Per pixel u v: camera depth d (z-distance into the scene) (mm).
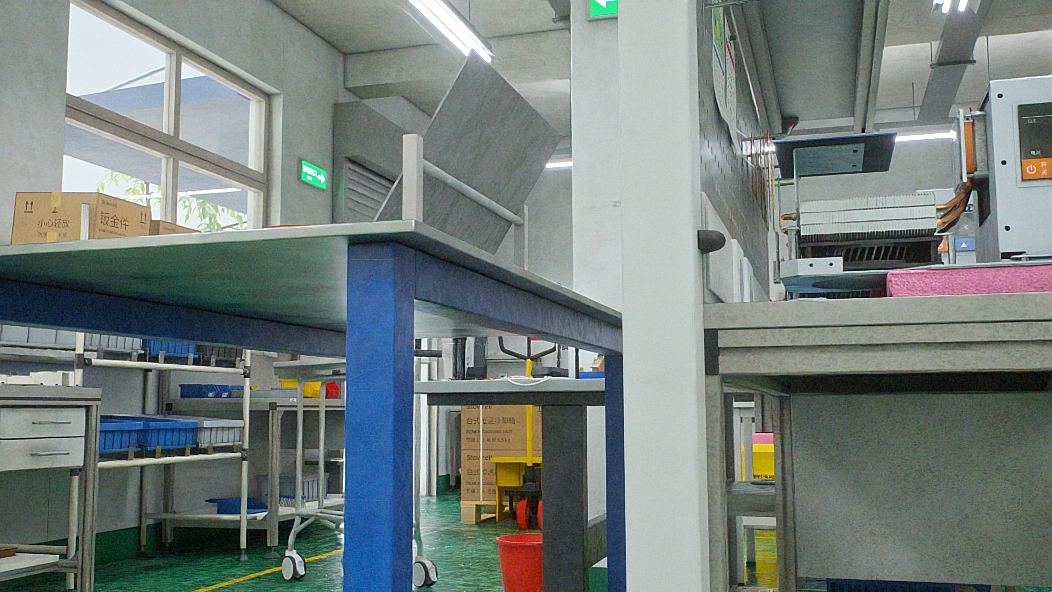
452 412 9050
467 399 2458
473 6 6555
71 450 3608
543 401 2404
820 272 897
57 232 4018
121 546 4924
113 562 4856
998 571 1743
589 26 3859
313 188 6901
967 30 6072
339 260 1082
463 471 6469
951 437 1785
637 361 827
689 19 852
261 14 6338
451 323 1865
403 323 967
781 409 2299
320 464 4577
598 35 3845
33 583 4268
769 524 4167
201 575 4453
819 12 1729
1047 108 850
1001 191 857
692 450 808
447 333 2104
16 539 4302
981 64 7715
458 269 1116
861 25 1690
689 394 813
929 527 1781
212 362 4688
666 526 807
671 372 818
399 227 916
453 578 4335
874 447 1820
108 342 4029
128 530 4976
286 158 6569
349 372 955
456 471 9045
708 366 880
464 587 4112
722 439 897
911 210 885
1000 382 2164
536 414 6369
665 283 827
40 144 4514
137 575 4463
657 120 843
